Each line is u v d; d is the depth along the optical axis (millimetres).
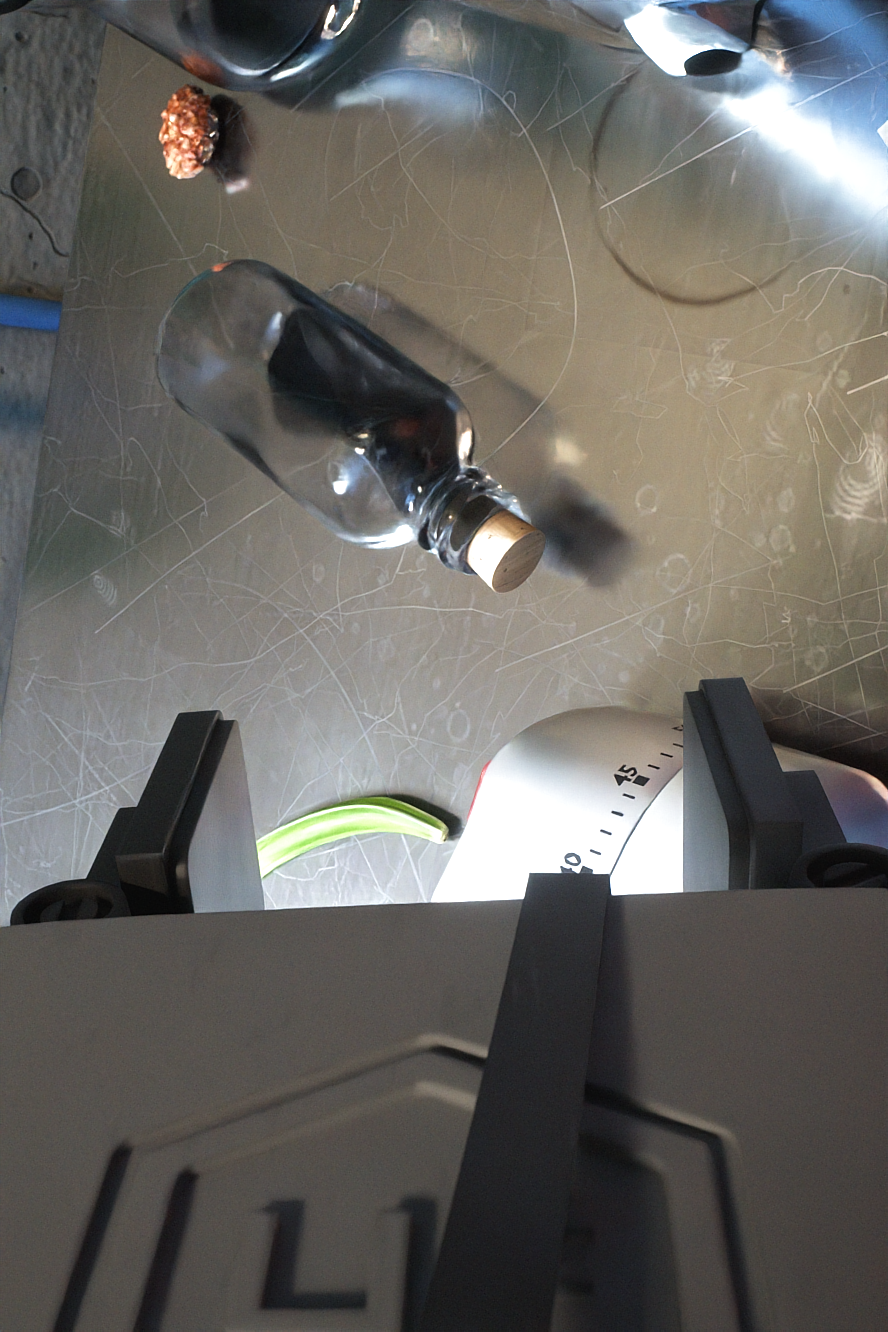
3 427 1038
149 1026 101
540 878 109
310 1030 97
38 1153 91
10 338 1013
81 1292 80
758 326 261
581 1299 73
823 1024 89
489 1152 78
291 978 103
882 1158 77
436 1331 66
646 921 102
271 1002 101
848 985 92
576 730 249
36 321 1001
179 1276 80
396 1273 76
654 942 100
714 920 101
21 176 967
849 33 236
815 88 244
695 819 165
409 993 99
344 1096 90
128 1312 77
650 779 231
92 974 109
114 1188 88
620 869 225
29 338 1024
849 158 242
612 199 279
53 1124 93
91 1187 87
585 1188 80
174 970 107
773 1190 76
